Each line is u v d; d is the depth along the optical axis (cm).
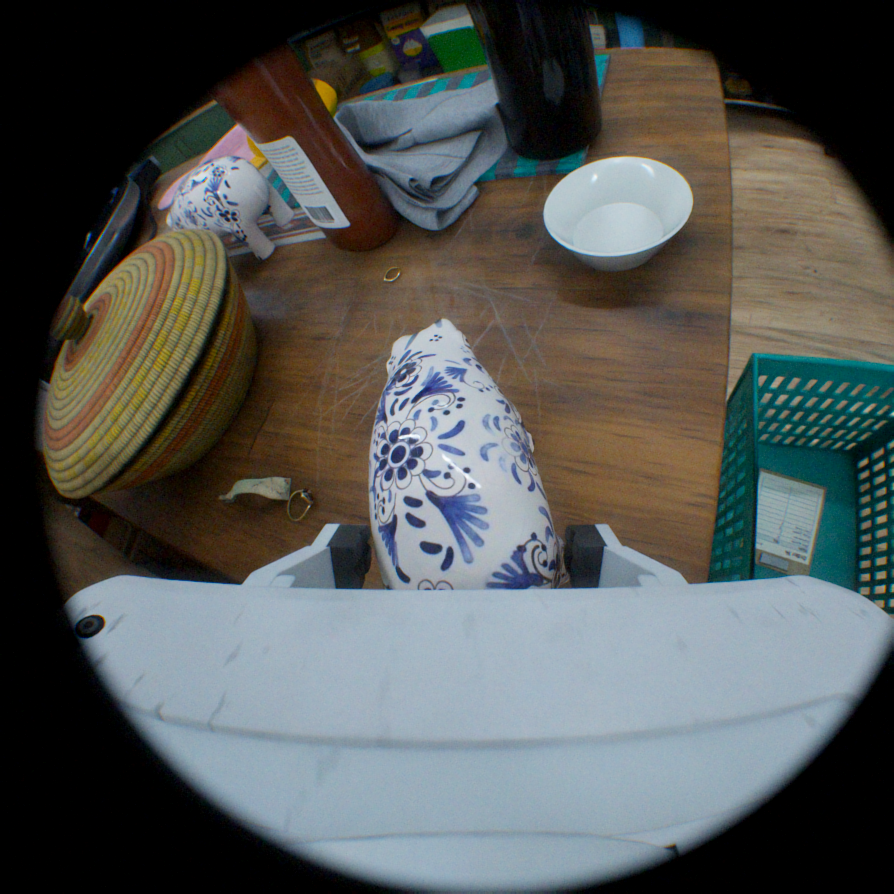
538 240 26.1
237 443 28.3
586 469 19.9
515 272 25.7
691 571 16.9
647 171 22.6
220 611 7.9
